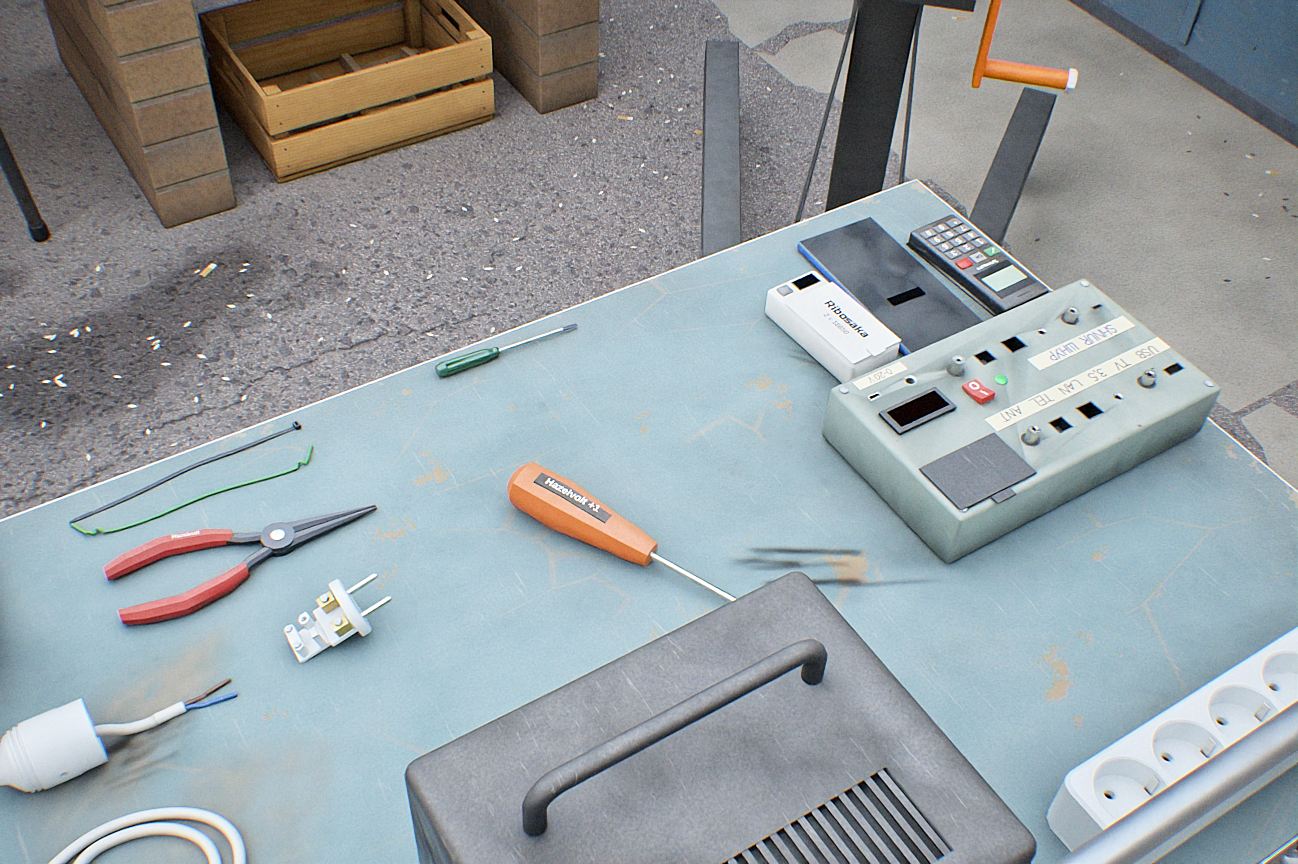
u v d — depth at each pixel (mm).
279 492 866
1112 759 718
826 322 965
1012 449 856
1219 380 2069
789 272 1041
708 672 610
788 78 2586
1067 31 2757
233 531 843
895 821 567
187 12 1973
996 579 848
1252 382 2070
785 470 901
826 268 1033
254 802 720
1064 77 1431
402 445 899
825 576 842
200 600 796
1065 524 881
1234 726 756
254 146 2334
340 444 897
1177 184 2413
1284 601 847
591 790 567
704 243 1998
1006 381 899
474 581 826
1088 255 2262
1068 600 839
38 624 789
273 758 738
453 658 788
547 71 2403
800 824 562
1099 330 940
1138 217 2341
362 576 824
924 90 2580
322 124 2376
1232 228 2333
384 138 2330
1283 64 2470
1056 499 875
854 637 628
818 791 572
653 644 620
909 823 570
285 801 721
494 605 815
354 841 708
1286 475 1941
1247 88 2552
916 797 573
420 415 918
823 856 554
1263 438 1989
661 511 872
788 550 854
